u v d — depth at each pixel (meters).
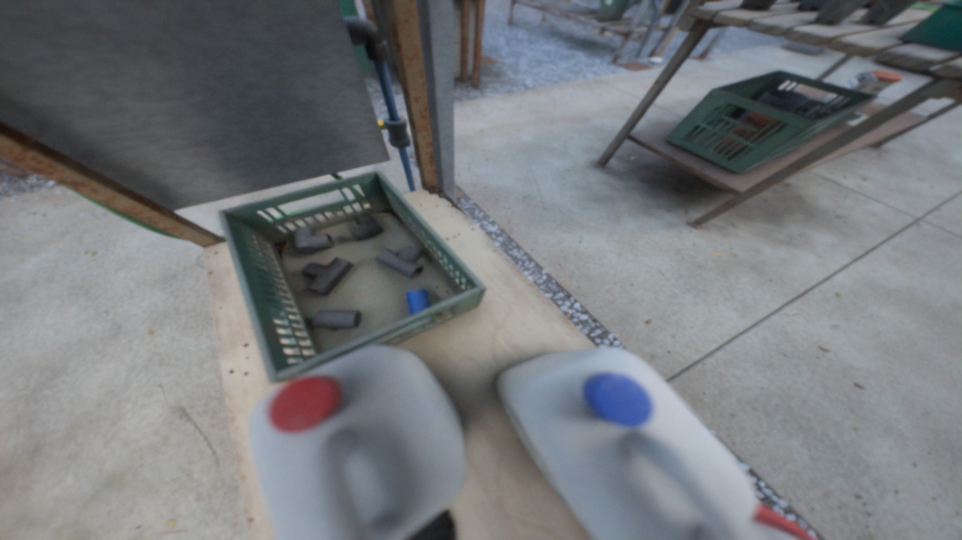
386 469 0.187
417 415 0.213
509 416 0.346
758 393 0.591
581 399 0.216
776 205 0.971
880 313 0.717
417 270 0.503
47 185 0.937
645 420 0.184
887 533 0.462
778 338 0.668
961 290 0.768
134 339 0.628
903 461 0.524
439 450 0.200
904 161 1.167
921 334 0.684
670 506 0.179
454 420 0.278
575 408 0.213
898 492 0.495
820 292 0.753
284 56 0.364
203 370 0.591
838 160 1.159
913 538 0.459
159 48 0.310
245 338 0.433
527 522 0.313
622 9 1.714
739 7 0.602
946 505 0.486
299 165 0.520
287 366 0.310
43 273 0.728
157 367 0.593
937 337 0.680
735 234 0.879
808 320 0.700
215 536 0.440
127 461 0.495
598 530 0.181
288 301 0.444
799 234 0.886
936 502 0.488
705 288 0.751
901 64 0.441
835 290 0.758
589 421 0.208
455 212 0.619
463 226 0.593
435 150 0.594
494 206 0.931
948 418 0.571
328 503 0.145
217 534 0.441
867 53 0.460
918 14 0.602
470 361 0.420
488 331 0.450
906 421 0.565
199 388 0.570
